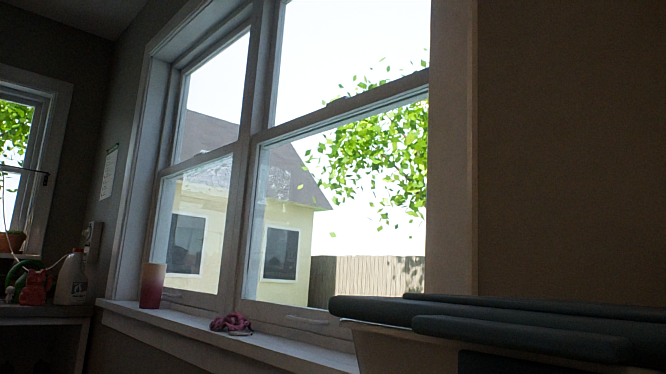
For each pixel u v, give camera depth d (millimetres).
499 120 633
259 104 1416
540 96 593
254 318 1187
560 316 188
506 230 595
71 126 2551
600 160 522
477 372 193
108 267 1988
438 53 725
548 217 556
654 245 468
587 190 527
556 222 548
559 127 566
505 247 592
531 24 622
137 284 1898
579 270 518
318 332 983
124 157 2115
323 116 1114
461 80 674
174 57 2038
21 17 2451
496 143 630
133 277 1890
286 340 1010
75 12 2461
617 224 497
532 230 569
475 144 649
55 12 2474
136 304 1701
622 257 488
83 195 2551
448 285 631
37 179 2407
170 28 1877
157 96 2044
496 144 630
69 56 2584
